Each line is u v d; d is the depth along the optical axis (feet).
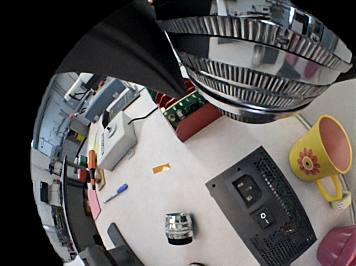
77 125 5.549
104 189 0.800
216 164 0.672
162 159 0.749
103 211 0.737
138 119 0.851
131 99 1.047
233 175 0.301
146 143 0.820
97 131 1.160
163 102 0.733
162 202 0.664
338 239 0.206
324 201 0.459
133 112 0.999
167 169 0.720
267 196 0.268
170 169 0.716
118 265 0.352
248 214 0.273
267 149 0.641
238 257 0.488
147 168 0.753
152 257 0.554
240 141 0.686
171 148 0.759
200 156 0.704
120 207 0.710
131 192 0.726
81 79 0.348
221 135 0.719
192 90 0.679
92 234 2.813
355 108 0.166
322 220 0.423
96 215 0.722
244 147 0.671
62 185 1.545
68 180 2.814
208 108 0.616
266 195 0.269
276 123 0.676
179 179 0.687
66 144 4.647
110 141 0.696
